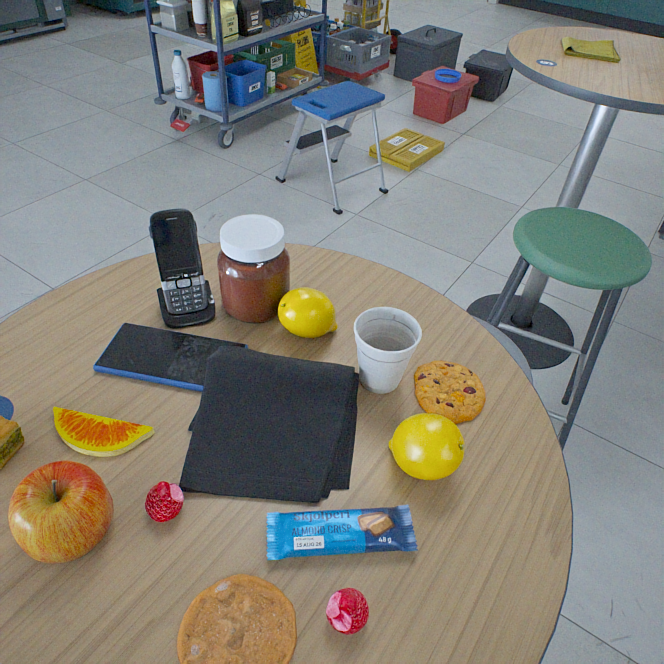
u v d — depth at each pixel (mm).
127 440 525
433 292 732
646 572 1546
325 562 460
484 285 2467
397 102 3999
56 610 421
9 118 3429
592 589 1502
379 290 728
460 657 413
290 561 458
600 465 1800
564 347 1800
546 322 2270
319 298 618
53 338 629
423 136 3455
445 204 2971
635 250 1368
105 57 4330
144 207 2773
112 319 658
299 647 412
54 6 4506
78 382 585
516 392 610
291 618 423
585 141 1689
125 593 432
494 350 657
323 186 3036
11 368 593
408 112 3874
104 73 4078
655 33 5732
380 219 2822
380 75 4239
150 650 405
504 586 454
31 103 3612
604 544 1600
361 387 603
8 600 424
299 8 3498
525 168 3341
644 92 1356
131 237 2578
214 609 425
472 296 2405
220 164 3152
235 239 604
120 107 3648
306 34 3863
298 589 442
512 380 623
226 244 598
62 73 4029
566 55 1543
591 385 2058
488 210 2950
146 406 567
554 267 1307
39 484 428
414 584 451
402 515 483
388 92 4133
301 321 611
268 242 604
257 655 404
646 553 1587
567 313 2358
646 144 3709
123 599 429
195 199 2858
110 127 3420
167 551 459
